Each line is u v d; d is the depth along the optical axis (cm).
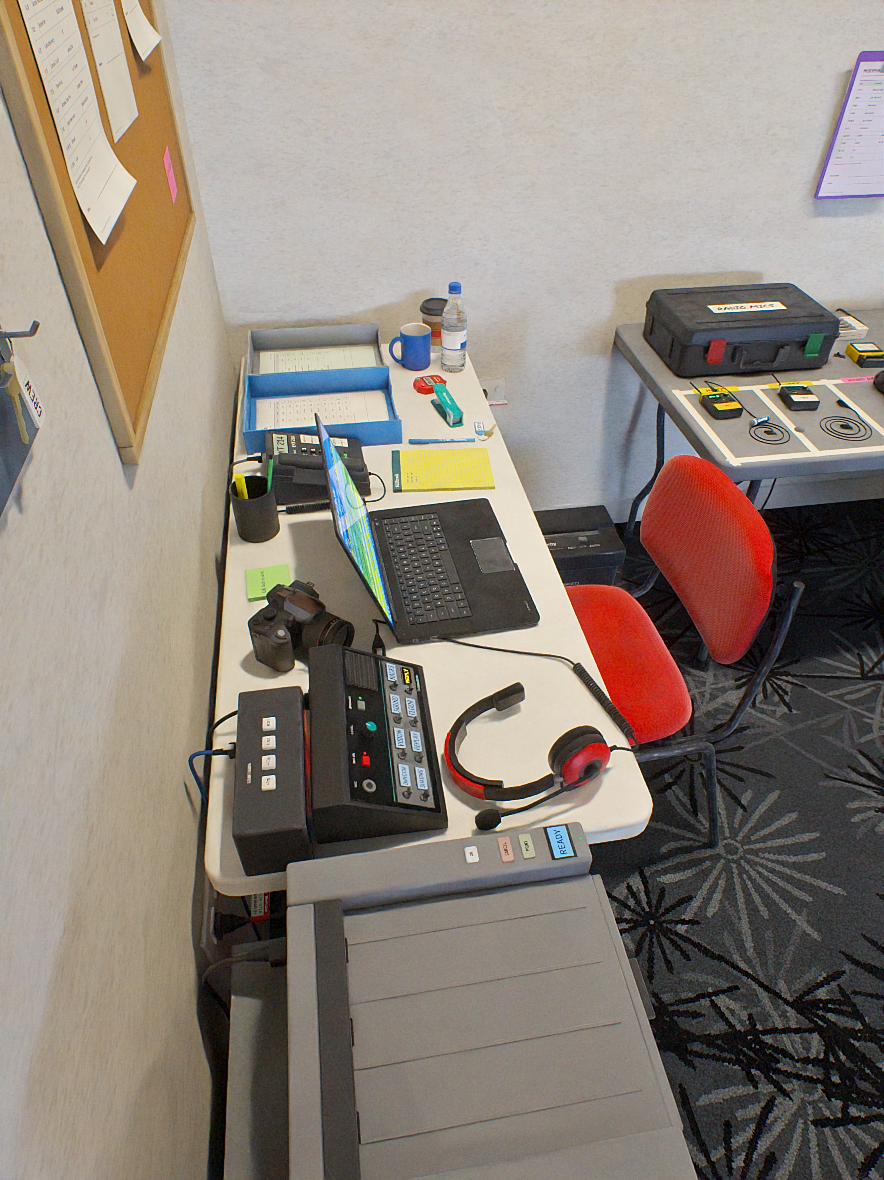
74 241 75.3
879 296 228.0
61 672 65.4
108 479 84.6
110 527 83.5
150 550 99.8
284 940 95.8
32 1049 53.2
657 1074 73.9
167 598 106.5
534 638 125.5
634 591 183.3
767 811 185.6
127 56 111.0
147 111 121.6
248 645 123.7
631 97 181.6
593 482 257.8
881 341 211.5
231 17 159.5
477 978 79.9
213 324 180.7
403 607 128.4
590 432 244.0
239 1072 91.2
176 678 107.0
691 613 151.4
